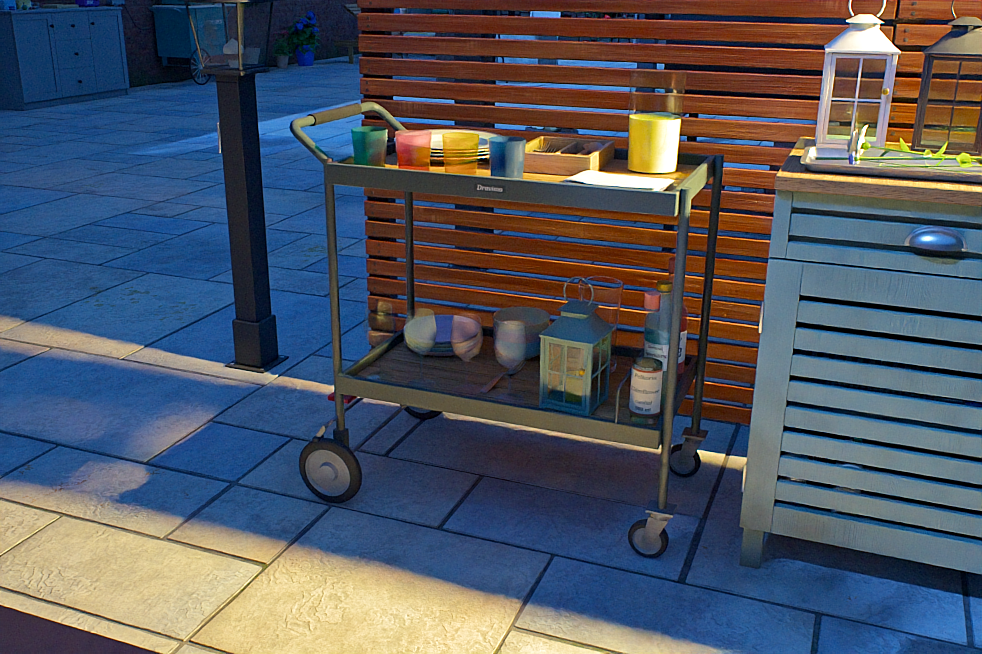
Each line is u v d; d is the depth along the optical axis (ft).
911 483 6.347
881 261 5.974
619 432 6.842
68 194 18.510
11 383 10.076
